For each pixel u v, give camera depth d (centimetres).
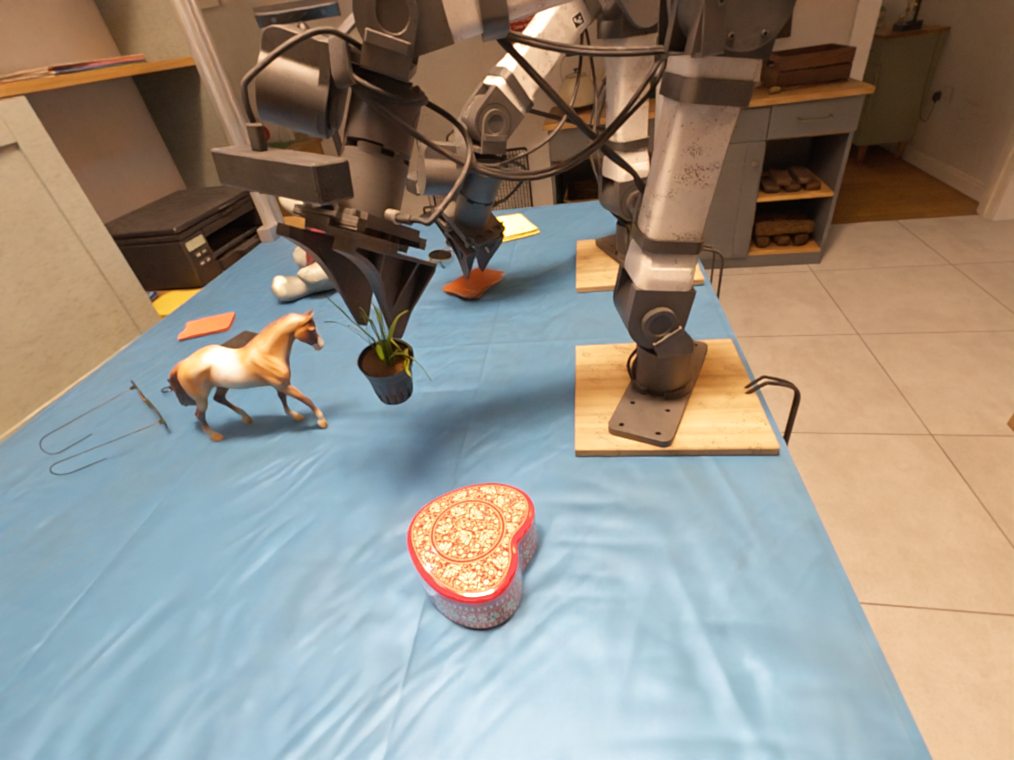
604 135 44.4
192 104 160.4
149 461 64.6
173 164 173.5
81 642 45.0
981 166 288.7
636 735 33.7
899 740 31.6
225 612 45.4
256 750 36.1
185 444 66.5
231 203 142.6
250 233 154.5
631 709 34.9
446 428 61.8
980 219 271.3
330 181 32.8
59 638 45.6
